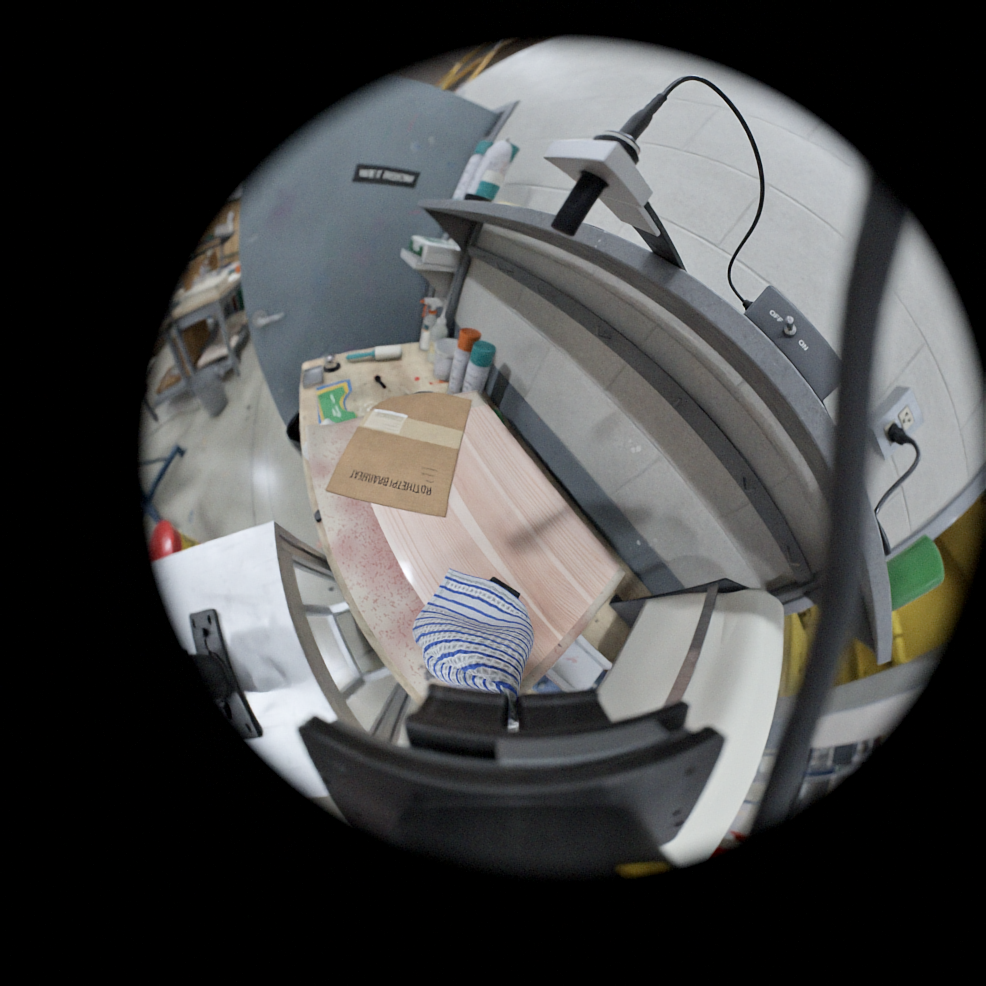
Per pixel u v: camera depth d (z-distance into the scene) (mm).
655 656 250
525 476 441
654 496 518
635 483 541
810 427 109
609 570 399
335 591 679
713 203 186
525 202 395
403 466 320
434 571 261
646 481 519
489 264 534
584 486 656
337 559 192
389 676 581
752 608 217
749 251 203
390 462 310
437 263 553
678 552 520
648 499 531
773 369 117
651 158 180
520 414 727
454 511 329
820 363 94
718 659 181
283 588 119
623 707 190
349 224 311
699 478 431
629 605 476
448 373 701
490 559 313
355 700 387
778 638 164
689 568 511
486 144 200
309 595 569
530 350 604
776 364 114
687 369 373
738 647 176
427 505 308
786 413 151
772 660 139
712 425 354
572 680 268
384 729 117
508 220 204
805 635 940
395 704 205
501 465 428
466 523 328
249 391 680
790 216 112
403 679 225
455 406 452
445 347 649
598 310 437
